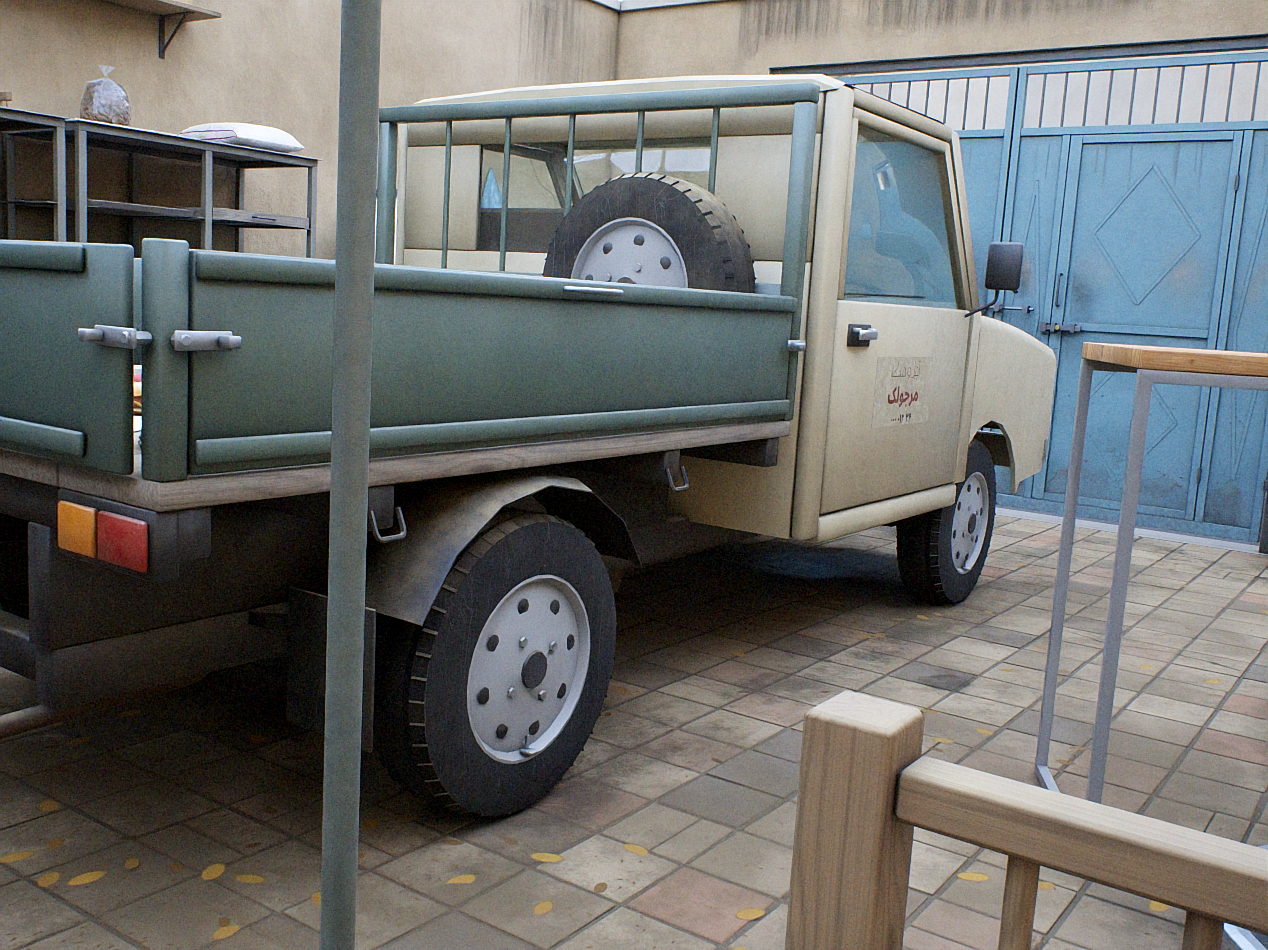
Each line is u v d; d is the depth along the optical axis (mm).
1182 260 5896
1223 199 5770
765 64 7027
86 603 1902
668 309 2541
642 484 3143
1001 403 4321
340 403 1315
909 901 2131
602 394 2390
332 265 1779
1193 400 5921
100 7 4849
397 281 1888
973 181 6453
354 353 1306
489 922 1975
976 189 6447
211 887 2032
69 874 2047
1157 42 5845
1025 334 4492
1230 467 5852
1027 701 3296
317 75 5760
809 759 880
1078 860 786
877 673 3474
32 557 1865
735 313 2768
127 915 1928
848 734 860
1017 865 822
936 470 3880
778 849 2303
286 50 5599
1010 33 6211
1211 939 756
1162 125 5882
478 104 3530
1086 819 787
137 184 5026
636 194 3043
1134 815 798
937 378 3781
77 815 2272
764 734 2922
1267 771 2872
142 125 5064
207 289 1626
